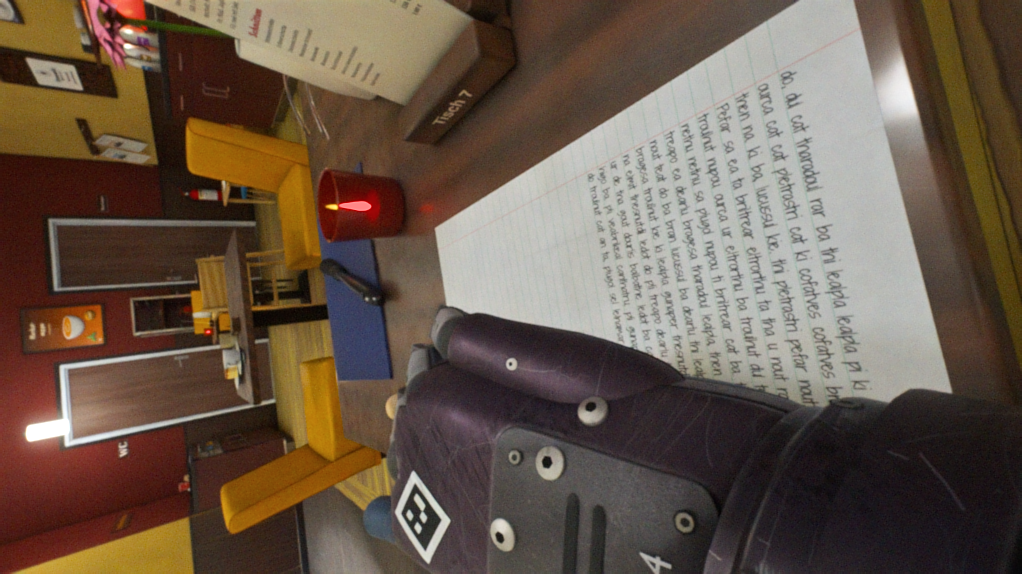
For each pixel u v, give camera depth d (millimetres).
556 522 77
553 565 77
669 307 204
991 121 612
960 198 129
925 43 137
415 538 101
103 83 4023
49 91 4060
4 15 3169
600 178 230
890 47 136
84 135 4813
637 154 211
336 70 317
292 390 5038
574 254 250
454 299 365
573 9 237
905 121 134
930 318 133
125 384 5336
